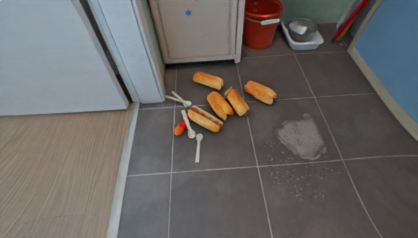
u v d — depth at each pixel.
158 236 0.678
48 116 0.985
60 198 0.757
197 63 1.172
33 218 0.725
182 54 1.058
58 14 0.635
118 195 0.757
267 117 0.941
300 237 0.662
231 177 0.785
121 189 0.770
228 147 0.859
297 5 1.271
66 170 0.821
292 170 0.794
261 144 0.862
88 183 0.788
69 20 0.649
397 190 0.739
